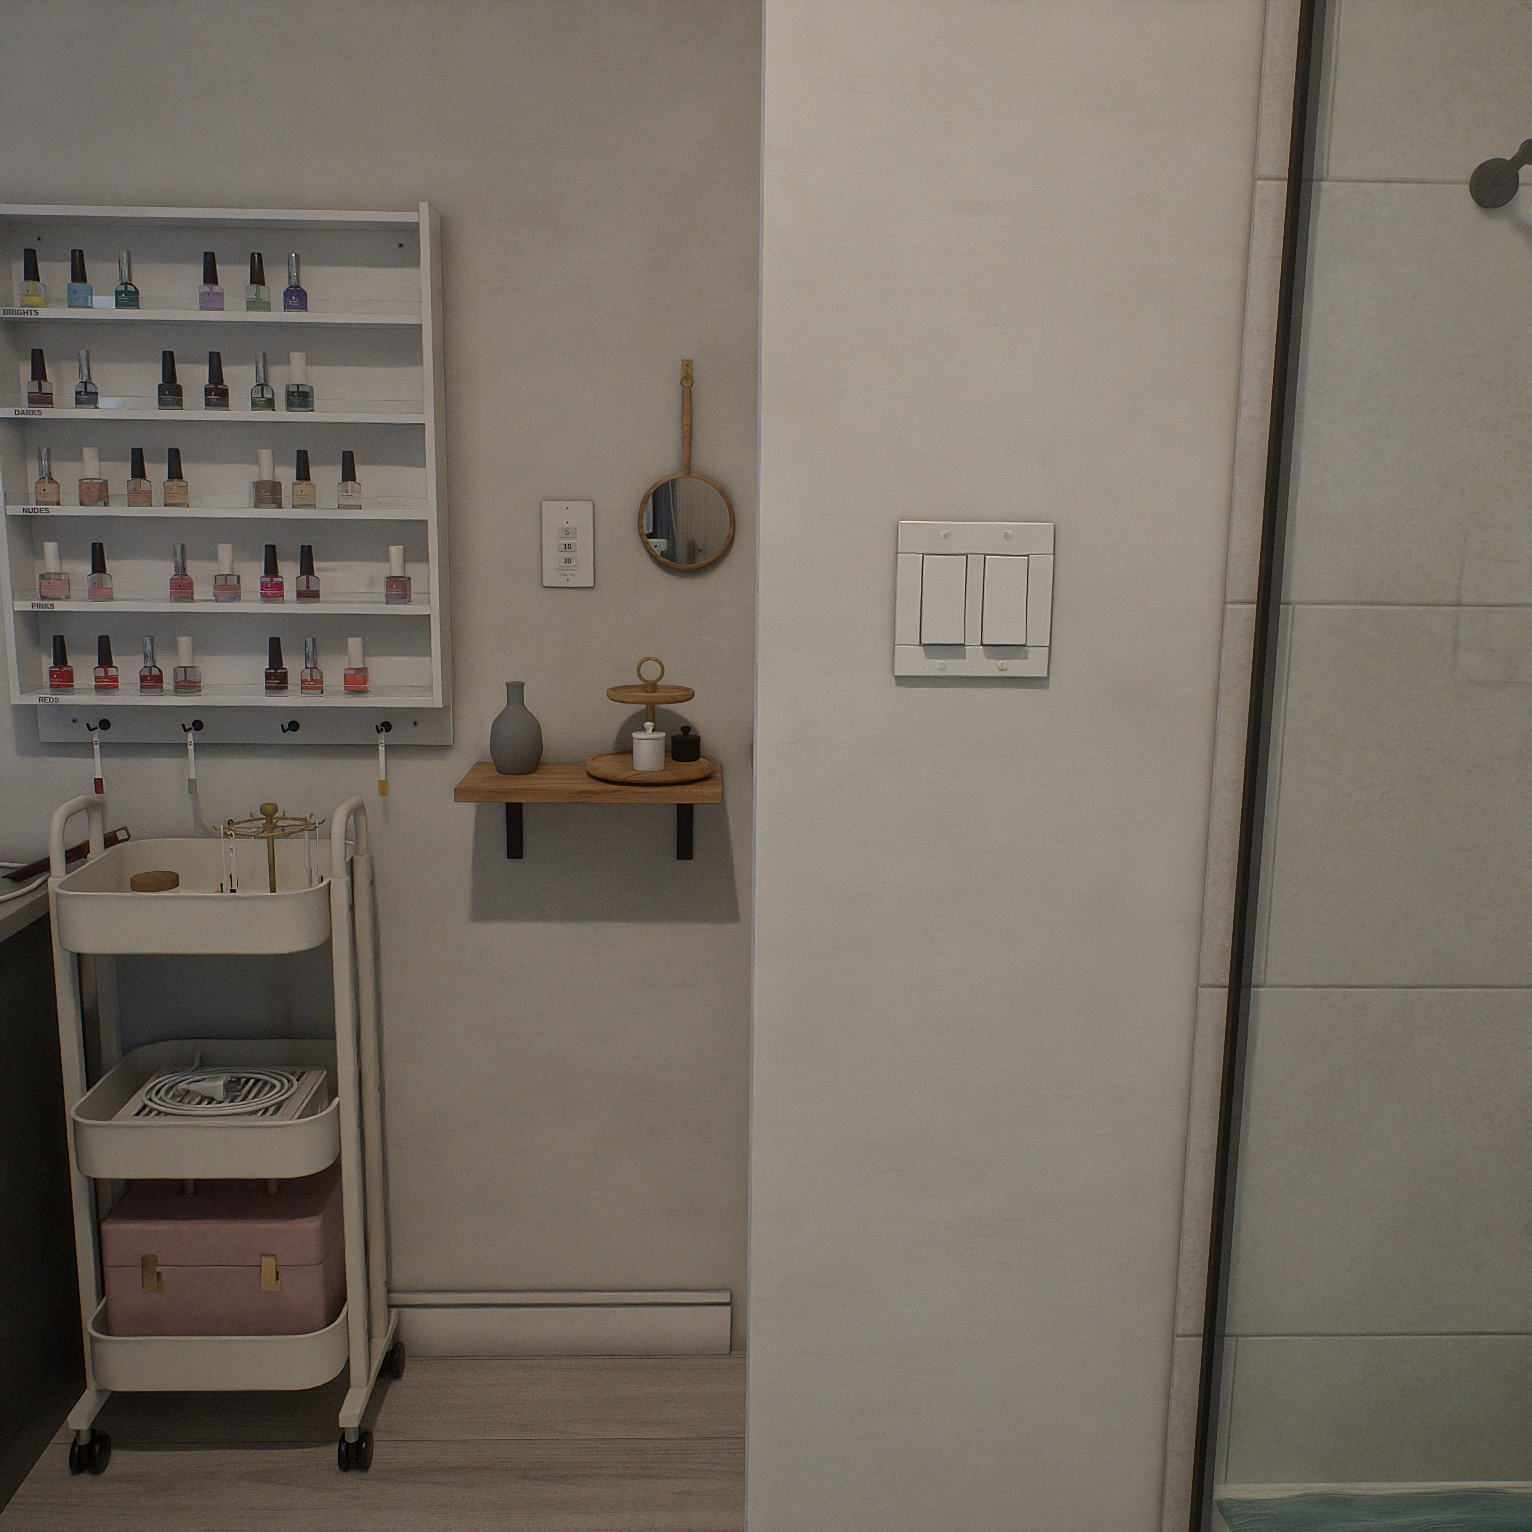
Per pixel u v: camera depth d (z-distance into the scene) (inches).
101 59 75.65
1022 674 44.92
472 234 77.77
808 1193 48.03
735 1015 86.11
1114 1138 48.02
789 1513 50.14
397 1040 85.73
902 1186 48.09
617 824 83.81
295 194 77.13
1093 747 45.63
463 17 75.83
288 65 75.98
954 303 43.08
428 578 80.50
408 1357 88.89
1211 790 46.00
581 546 80.68
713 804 83.78
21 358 77.73
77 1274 83.96
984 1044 47.29
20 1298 77.01
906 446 43.78
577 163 77.30
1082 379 43.59
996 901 46.43
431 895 84.22
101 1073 85.52
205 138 76.50
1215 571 44.76
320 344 78.09
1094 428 43.86
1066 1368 49.48
